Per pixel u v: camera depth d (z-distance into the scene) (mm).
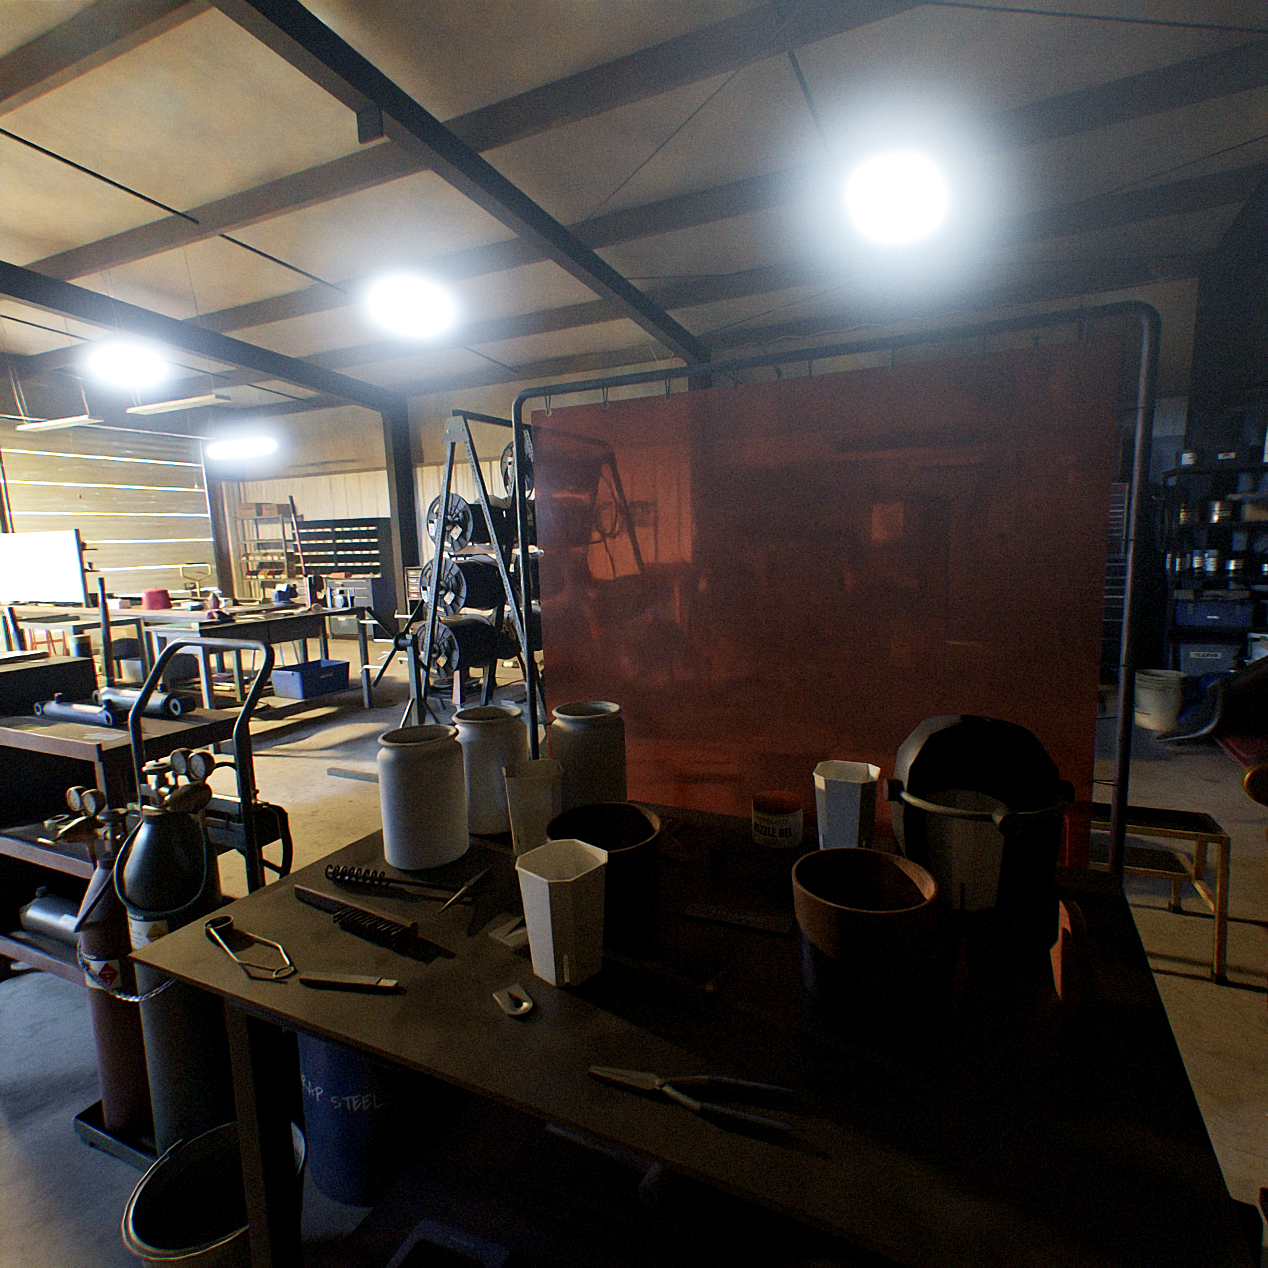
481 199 4730
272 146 4788
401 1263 1195
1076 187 5242
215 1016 1673
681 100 4295
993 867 1024
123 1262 1496
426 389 10234
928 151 4660
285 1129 1082
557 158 4849
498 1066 757
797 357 1598
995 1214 583
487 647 5475
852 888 945
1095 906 1035
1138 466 1358
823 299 7156
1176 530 5848
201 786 1575
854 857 941
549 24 3734
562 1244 1234
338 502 11163
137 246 5994
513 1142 1440
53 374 9703
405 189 5226
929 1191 603
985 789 1141
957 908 1033
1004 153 4825
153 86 4239
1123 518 6079
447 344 8218
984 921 1002
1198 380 6135
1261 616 5911
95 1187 1671
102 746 2045
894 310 7464
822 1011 826
